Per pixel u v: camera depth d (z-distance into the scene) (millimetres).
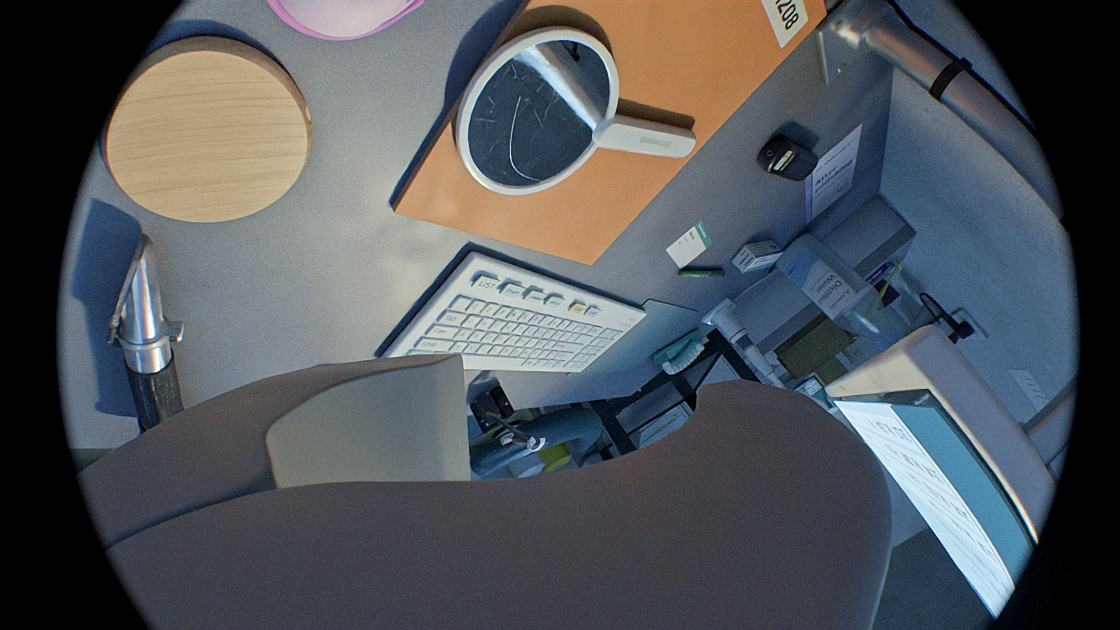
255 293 279
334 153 235
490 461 875
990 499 131
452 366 110
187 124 171
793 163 496
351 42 194
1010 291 623
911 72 337
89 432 275
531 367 599
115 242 197
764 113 419
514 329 482
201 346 286
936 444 162
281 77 182
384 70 213
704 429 55
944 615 2384
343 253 295
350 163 245
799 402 78
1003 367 908
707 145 416
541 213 362
